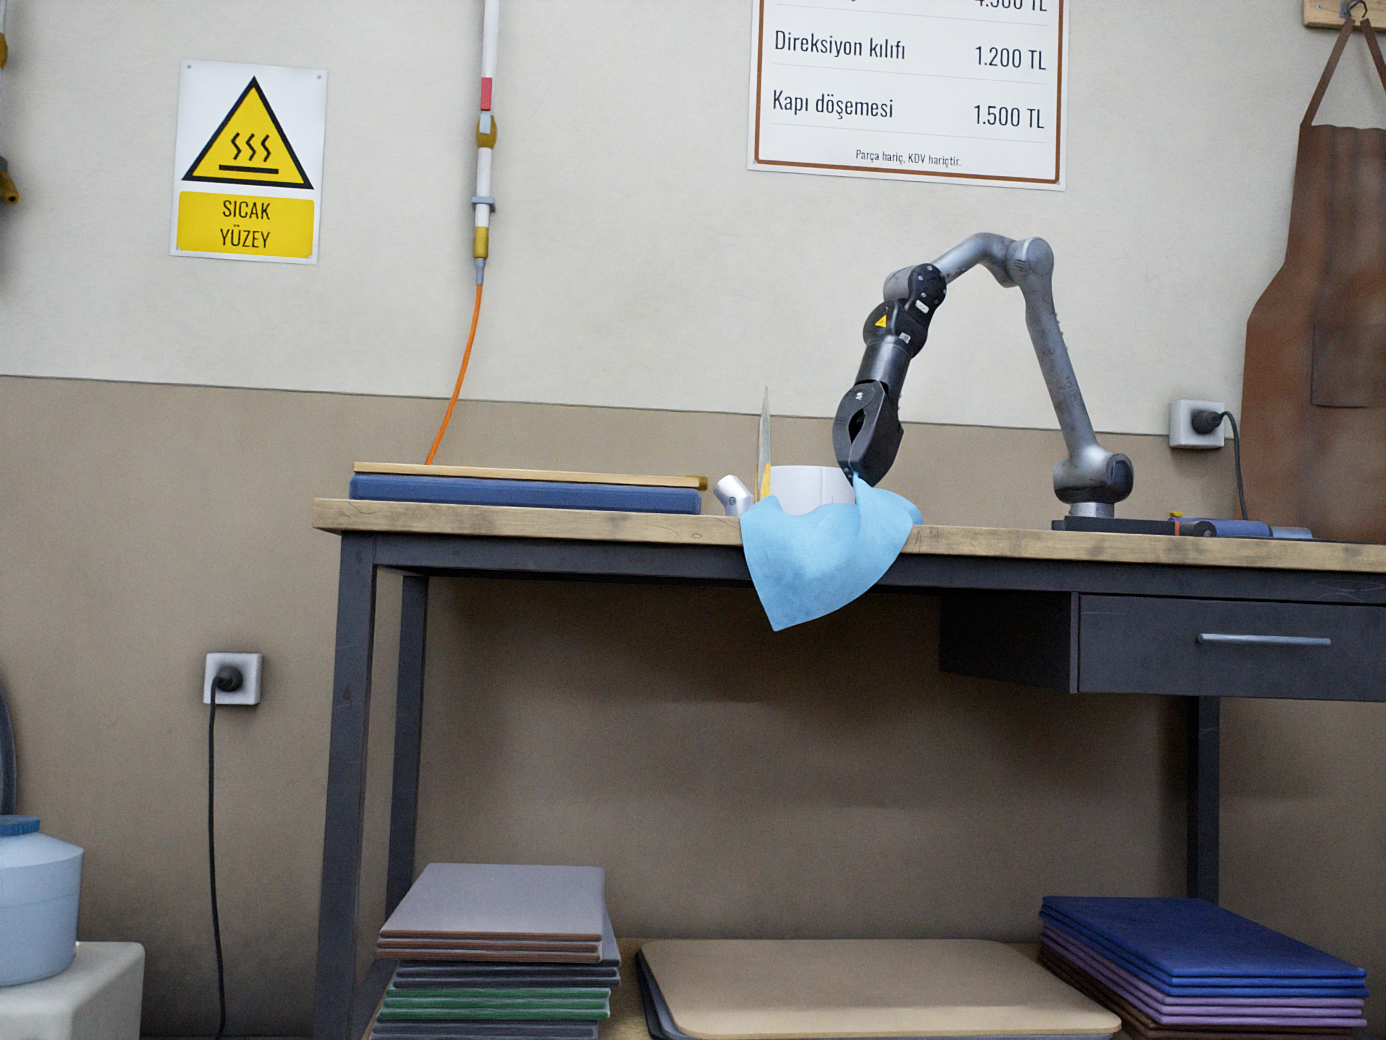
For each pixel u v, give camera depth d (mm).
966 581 1631
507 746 2231
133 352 2212
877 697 2299
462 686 2230
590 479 1678
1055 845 2314
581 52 2321
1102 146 2406
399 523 1538
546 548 1583
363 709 1549
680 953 2013
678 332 2306
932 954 2064
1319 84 2389
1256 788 2357
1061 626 1672
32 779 2153
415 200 2275
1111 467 1940
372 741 2209
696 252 2318
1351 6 2420
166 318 2221
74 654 2171
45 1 2234
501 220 2287
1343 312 2377
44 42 2230
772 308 2325
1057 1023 1734
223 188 2241
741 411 2308
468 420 2260
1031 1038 1700
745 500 1770
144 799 2168
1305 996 1737
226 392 2222
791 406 2317
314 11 2278
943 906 2287
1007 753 2316
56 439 2190
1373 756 2382
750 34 2353
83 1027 1747
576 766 2240
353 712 1548
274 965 2171
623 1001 1835
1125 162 2408
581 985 1646
